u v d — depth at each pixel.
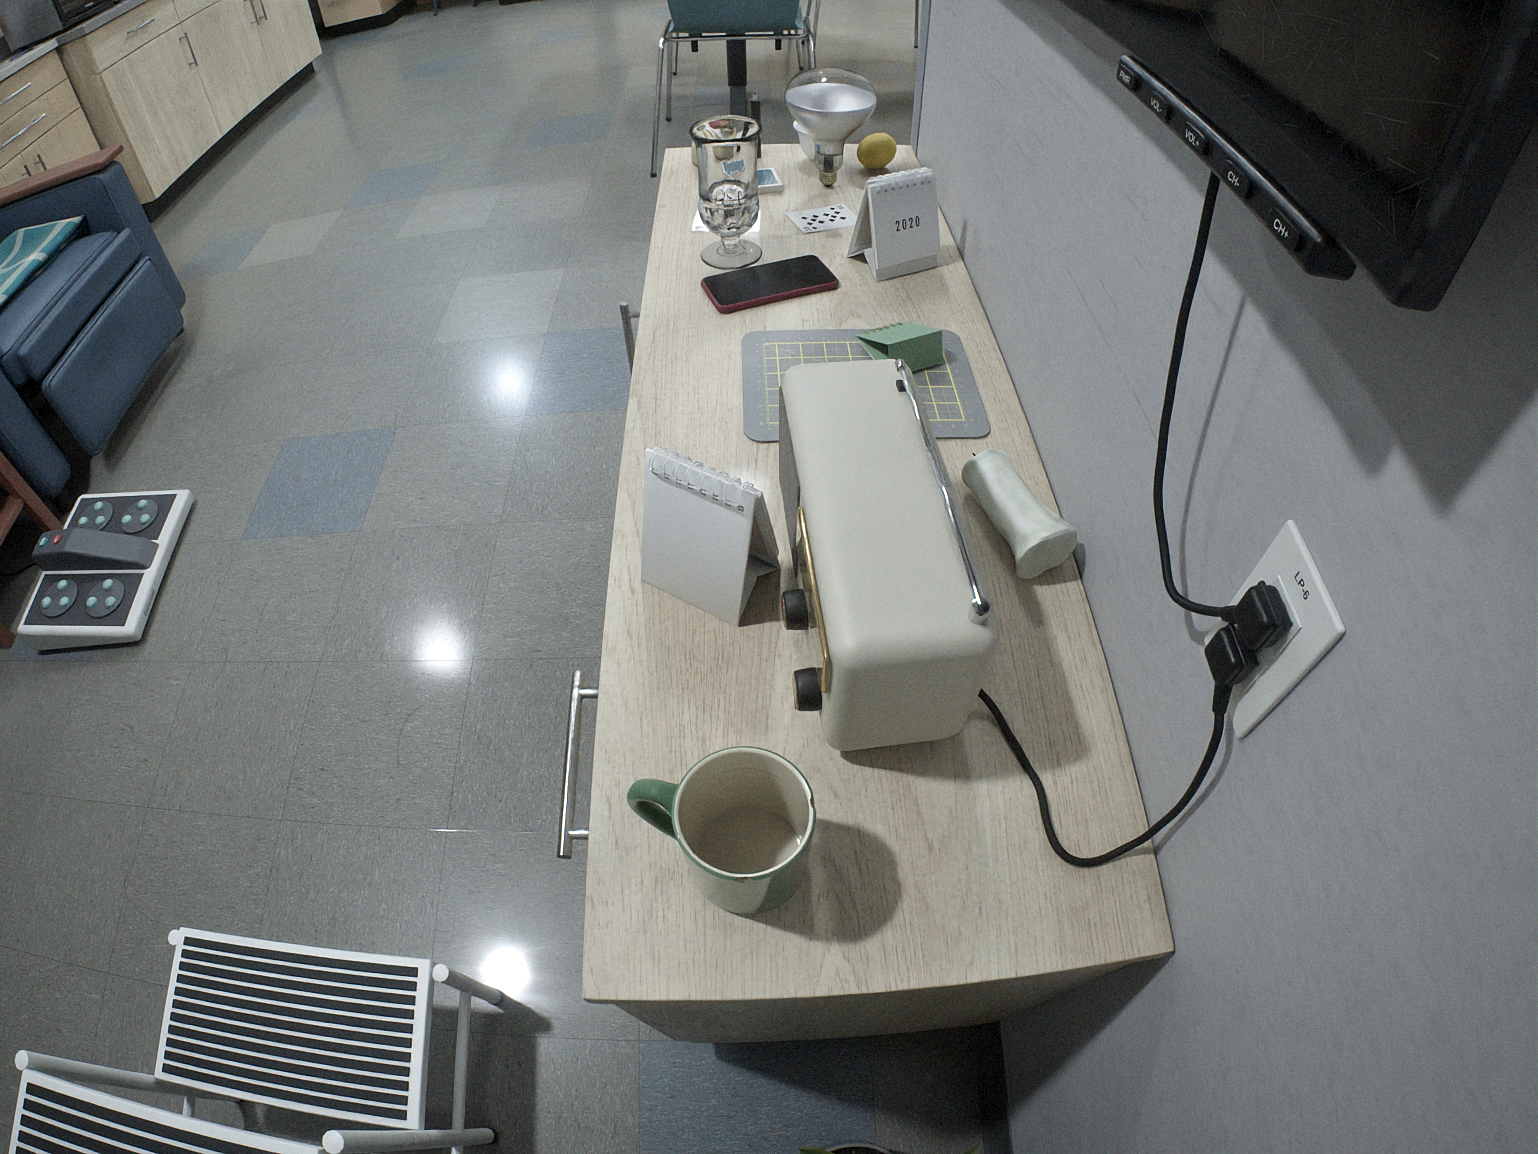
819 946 0.485
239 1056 0.722
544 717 1.248
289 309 2.007
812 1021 0.669
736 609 0.620
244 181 2.682
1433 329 0.244
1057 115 0.602
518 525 1.487
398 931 1.033
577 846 1.122
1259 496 0.390
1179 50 0.286
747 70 3.026
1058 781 0.548
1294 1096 0.316
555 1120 0.885
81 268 1.489
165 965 0.966
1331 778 0.326
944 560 0.485
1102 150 0.530
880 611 0.464
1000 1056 0.848
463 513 1.508
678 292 0.909
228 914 1.027
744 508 0.561
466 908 1.060
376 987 0.793
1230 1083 0.379
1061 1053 0.664
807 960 0.479
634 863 0.519
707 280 0.906
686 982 0.471
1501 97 0.135
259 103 3.082
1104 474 0.602
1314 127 0.213
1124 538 0.572
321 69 3.666
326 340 1.894
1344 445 0.313
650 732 0.578
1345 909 0.304
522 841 1.124
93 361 1.517
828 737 0.540
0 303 1.332
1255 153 0.252
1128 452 0.555
